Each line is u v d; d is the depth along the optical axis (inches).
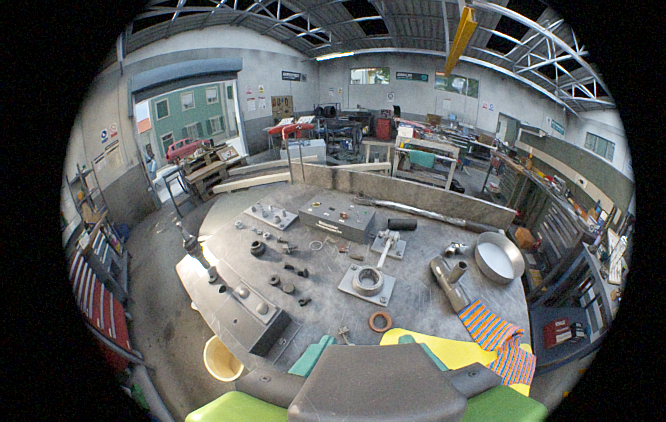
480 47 84.52
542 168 44.71
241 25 78.48
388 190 18.69
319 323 8.26
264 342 5.96
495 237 12.24
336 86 240.37
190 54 55.43
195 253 9.17
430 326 7.64
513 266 9.81
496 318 6.59
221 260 9.35
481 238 12.47
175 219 71.13
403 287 10.27
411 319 8.24
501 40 51.74
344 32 130.37
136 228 57.54
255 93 151.33
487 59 99.03
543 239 29.04
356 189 20.58
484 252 11.91
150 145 215.61
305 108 243.28
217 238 13.78
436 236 14.37
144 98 37.11
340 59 207.39
